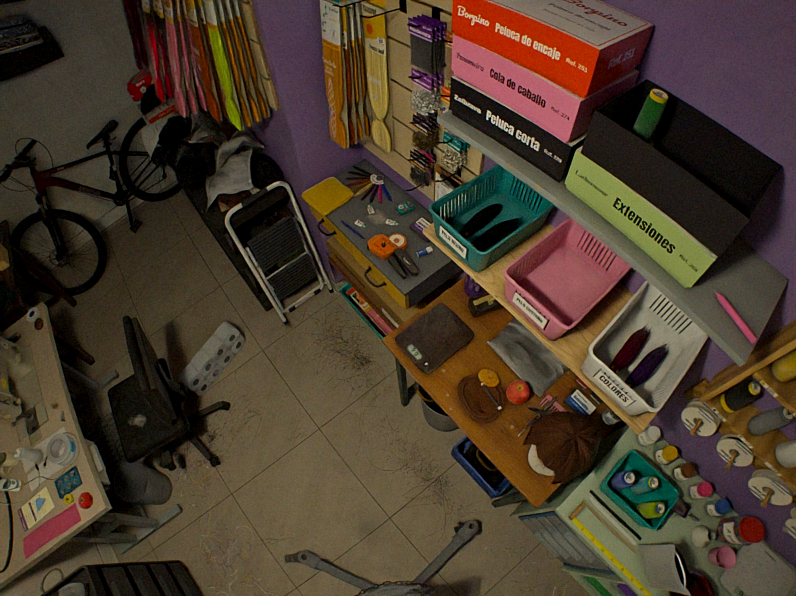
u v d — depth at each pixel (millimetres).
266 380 2316
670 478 1199
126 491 1809
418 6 992
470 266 1091
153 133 2145
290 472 2059
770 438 813
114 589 1142
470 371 1468
